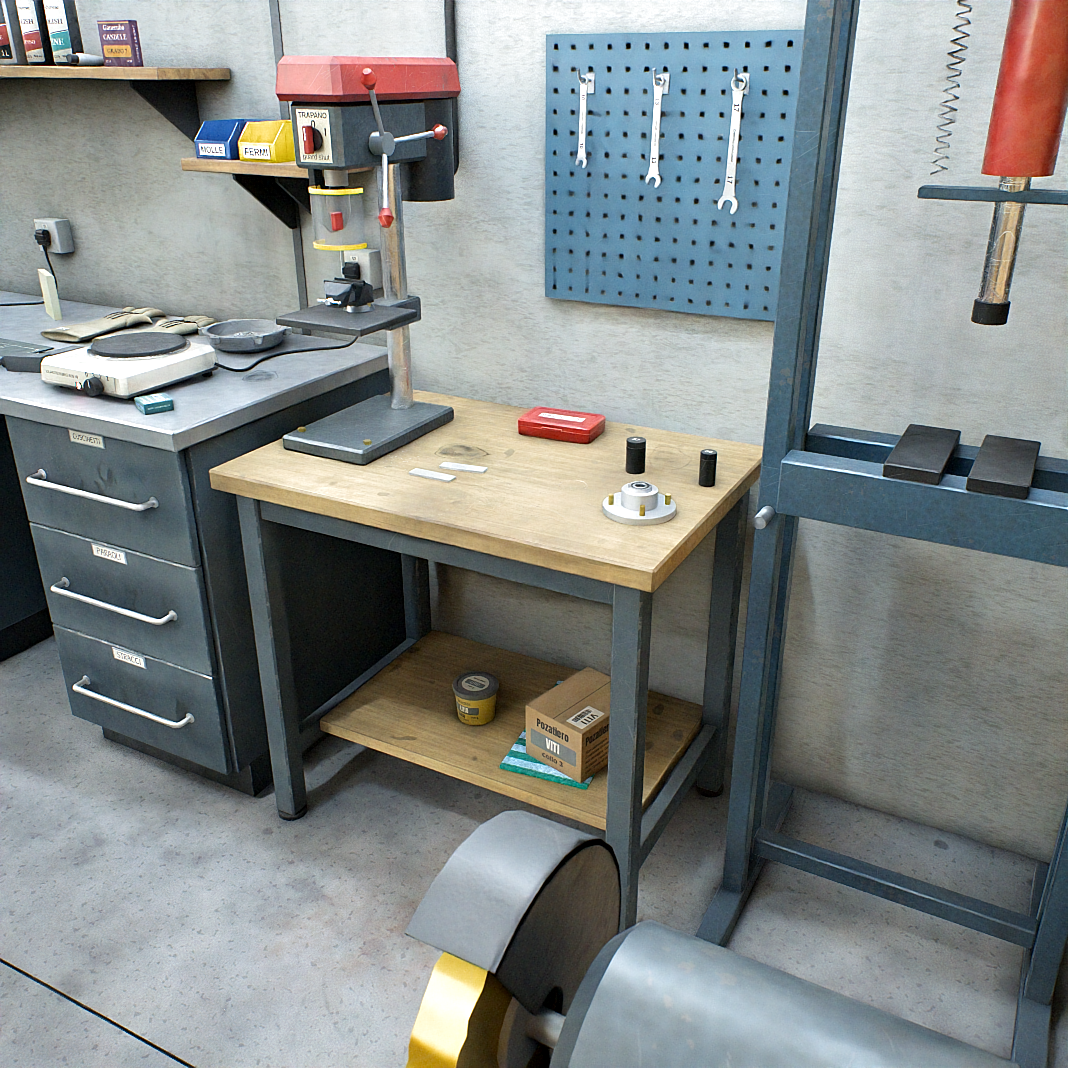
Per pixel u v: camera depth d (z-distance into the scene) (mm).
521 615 2559
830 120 1503
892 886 1879
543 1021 530
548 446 2032
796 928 1966
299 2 2224
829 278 1906
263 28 2290
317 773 2396
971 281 1795
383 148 1817
